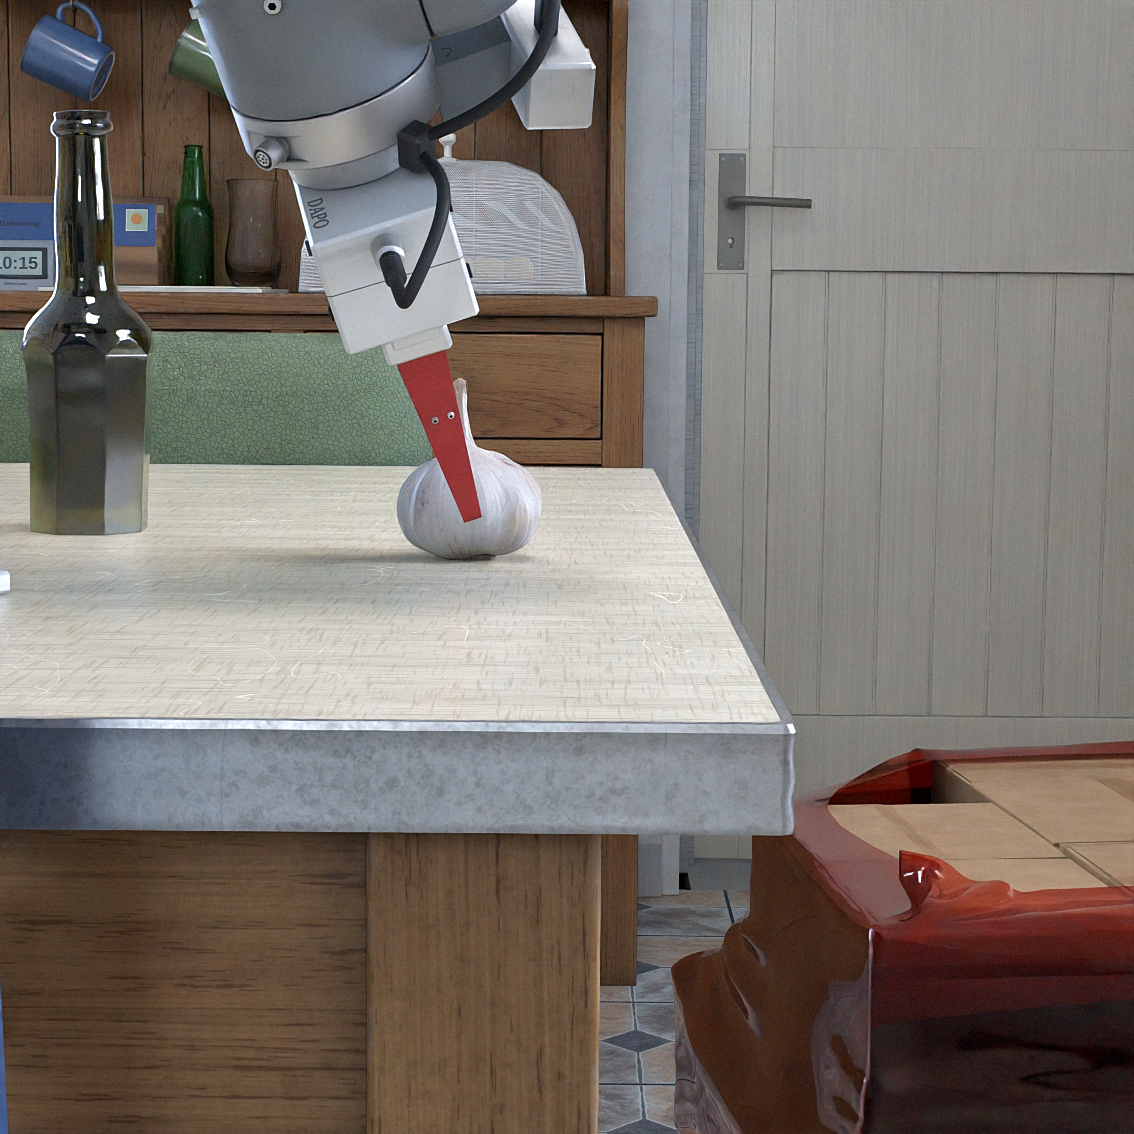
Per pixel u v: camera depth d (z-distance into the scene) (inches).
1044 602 138.51
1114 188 135.12
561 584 35.08
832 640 138.58
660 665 27.47
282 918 26.58
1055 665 138.80
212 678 26.25
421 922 25.70
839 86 134.78
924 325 136.41
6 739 23.66
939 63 134.64
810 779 139.16
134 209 122.78
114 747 23.69
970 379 136.79
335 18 31.72
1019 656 138.73
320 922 26.58
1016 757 81.27
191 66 116.39
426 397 35.33
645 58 126.83
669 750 23.71
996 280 136.14
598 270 126.95
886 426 137.09
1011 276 136.09
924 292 136.18
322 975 26.66
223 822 23.76
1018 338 136.51
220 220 126.57
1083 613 138.43
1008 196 135.16
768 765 23.72
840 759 139.02
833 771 139.11
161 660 27.50
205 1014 26.71
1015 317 136.37
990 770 78.97
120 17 125.29
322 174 33.68
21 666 26.97
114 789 23.73
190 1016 26.71
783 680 138.85
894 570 138.10
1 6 125.20
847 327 136.41
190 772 23.69
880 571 138.10
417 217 32.72
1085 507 137.69
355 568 36.88
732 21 133.94
